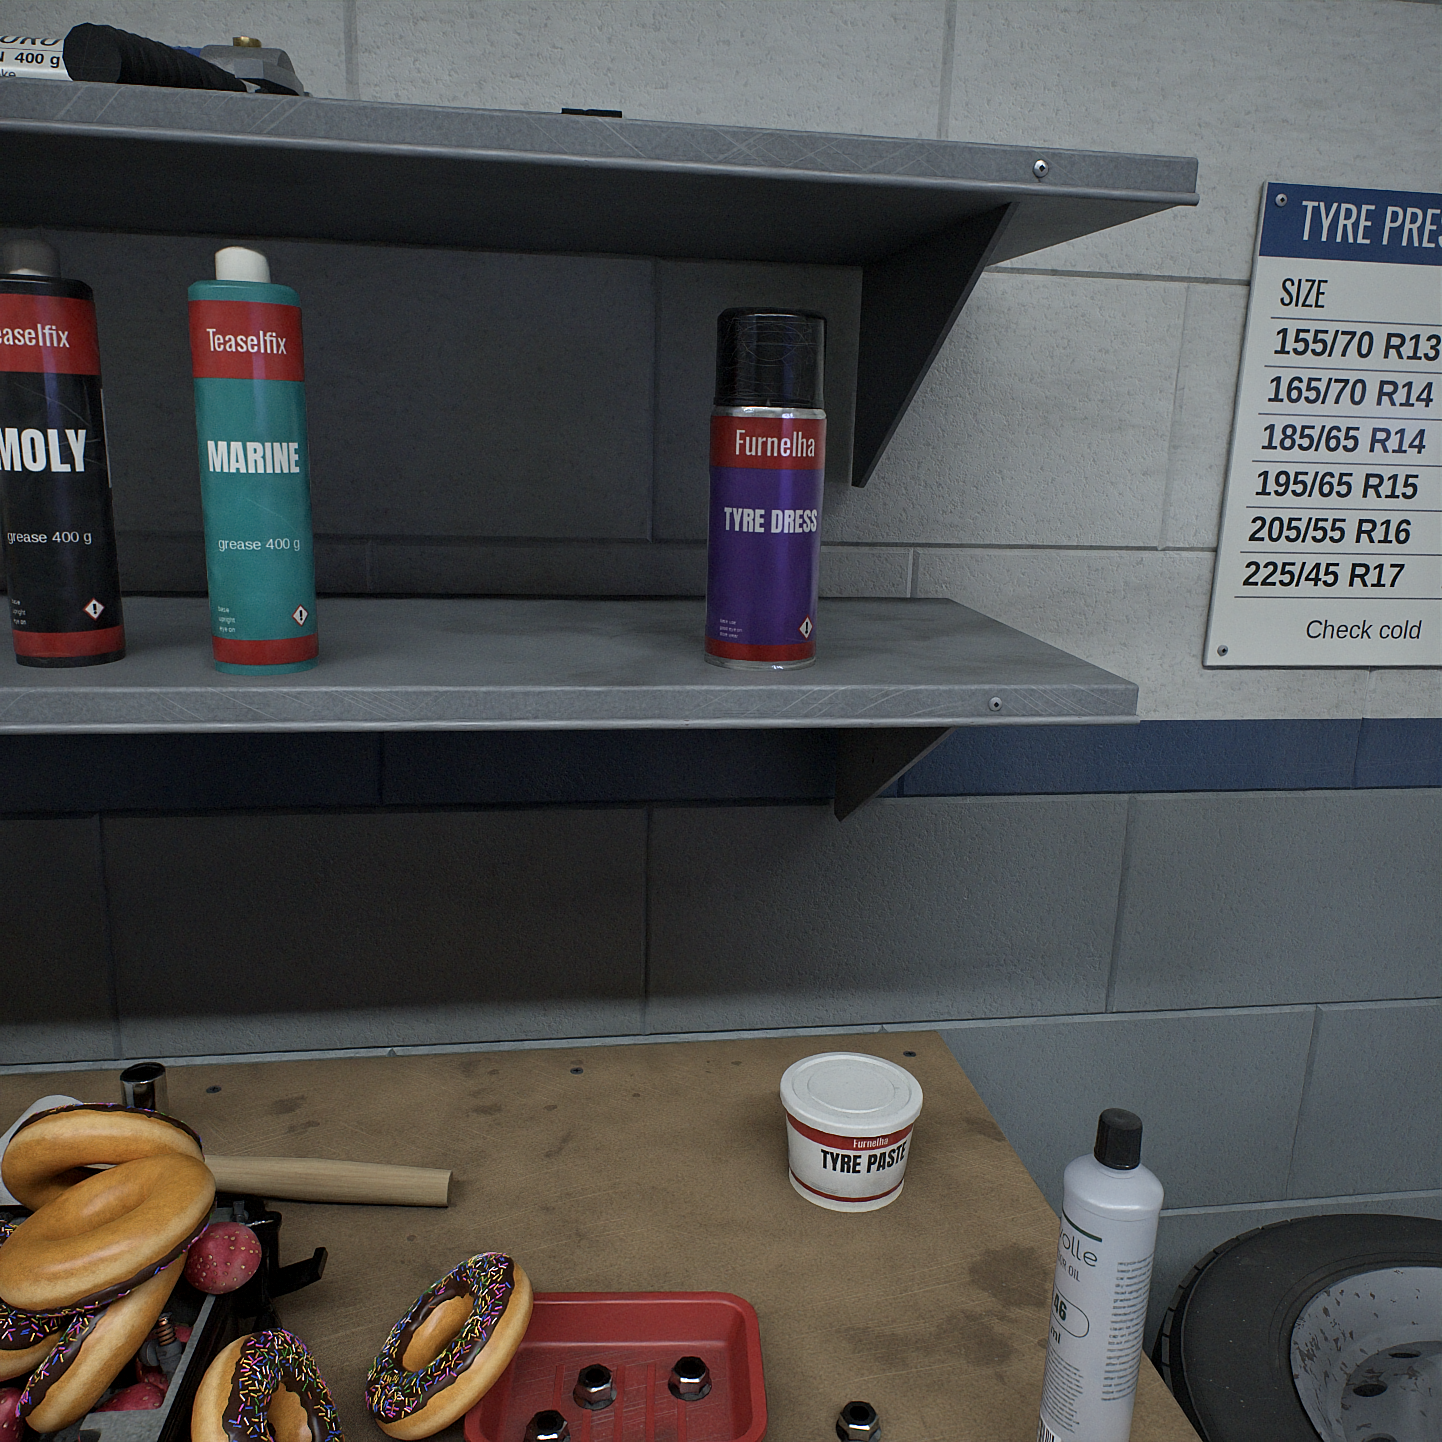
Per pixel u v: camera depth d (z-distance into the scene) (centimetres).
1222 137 98.1
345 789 100.2
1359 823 115.5
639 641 78.7
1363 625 109.8
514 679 66.5
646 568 99.5
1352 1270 105.2
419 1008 105.8
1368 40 98.0
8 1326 58.7
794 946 109.8
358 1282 78.1
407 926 103.8
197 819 98.9
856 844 108.3
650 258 94.0
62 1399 58.0
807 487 68.9
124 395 90.6
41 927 99.2
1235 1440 86.7
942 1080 104.2
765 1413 65.0
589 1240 82.7
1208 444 104.2
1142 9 94.8
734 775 105.0
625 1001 108.6
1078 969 114.8
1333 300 102.1
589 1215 85.3
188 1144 69.2
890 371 88.2
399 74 88.2
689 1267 80.4
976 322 98.7
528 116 58.3
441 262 91.6
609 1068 104.5
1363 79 98.7
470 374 93.9
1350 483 106.3
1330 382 103.8
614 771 103.2
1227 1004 118.3
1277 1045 120.3
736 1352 71.3
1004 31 93.7
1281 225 99.9
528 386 94.7
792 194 65.6
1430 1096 124.7
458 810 102.1
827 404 98.5
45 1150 65.7
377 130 57.5
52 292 61.8
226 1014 103.3
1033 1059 116.4
